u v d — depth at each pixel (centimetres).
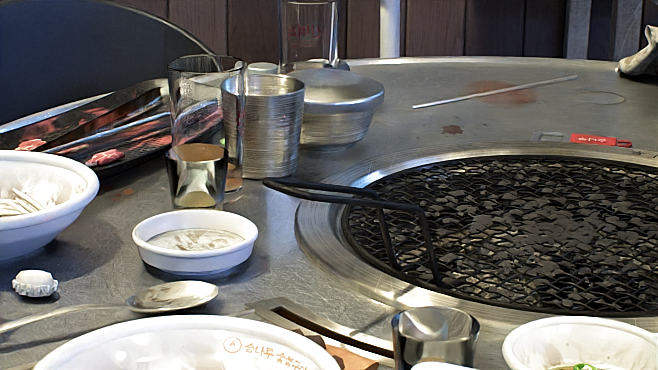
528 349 81.7
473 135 131.1
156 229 102.4
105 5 191.8
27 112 190.4
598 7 252.4
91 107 133.7
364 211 112.4
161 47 193.0
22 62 188.7
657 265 99.6
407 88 147.3
